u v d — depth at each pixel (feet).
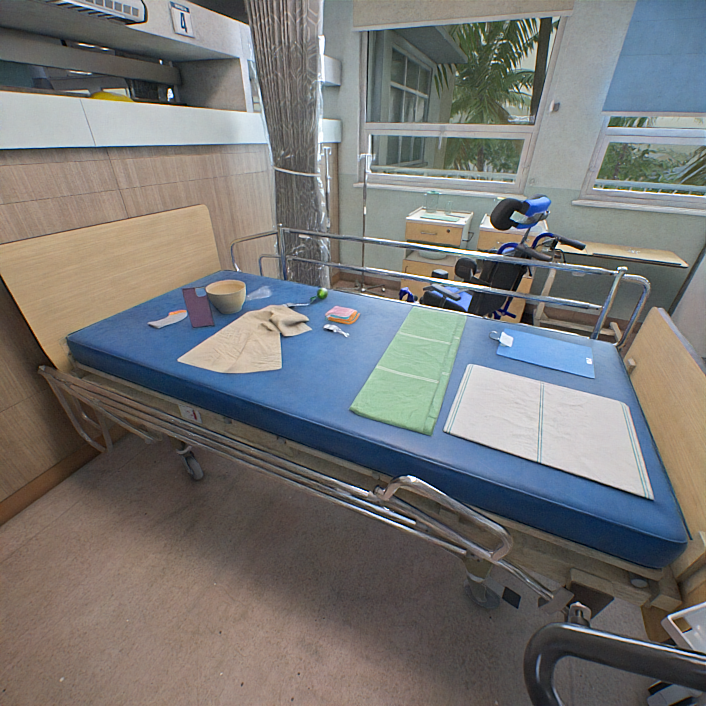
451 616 3.899
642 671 1.010
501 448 2.838
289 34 5.565
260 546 4.520
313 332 4.464
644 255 8.038
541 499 2.501
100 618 3.800
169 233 5.558
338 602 3.995
